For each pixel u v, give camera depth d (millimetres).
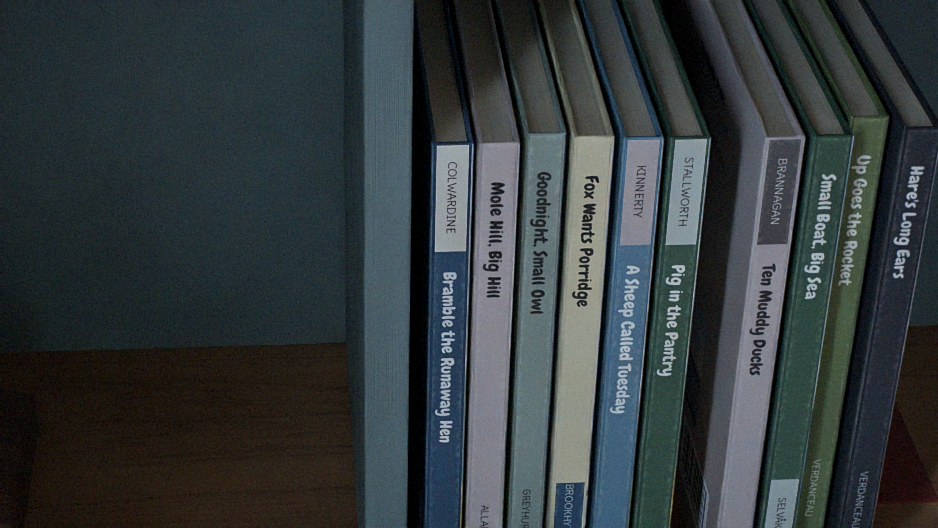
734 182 815
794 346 816
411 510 942
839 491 874
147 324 1037
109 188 991
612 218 787
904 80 809
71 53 949
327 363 1039
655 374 819
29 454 927
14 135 970
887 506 953
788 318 809
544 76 804
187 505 940
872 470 862
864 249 810
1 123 966
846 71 815
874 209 801
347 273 991
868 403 841
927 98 1005
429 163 765
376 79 722
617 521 861
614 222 783
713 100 851
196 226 1008
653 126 770
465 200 764
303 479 959
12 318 1028
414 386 897
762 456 860
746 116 790
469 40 829
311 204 1007
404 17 709
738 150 806
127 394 1012
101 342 1041
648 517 861
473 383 812
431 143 751
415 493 911
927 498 956
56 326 1033
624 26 838
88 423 991
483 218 769
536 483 852
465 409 839
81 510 935
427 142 773
